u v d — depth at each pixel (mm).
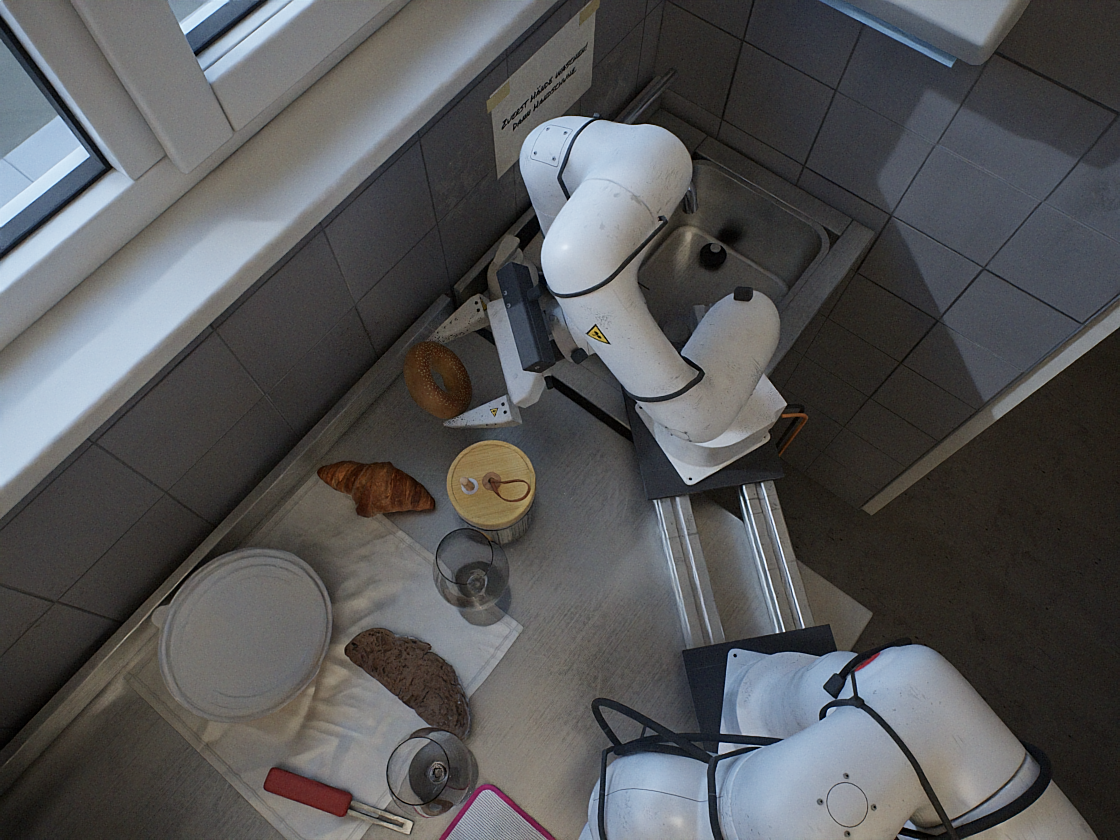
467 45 852
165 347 723
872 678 482
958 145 1053
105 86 646
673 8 1182
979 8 777
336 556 1028
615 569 1021
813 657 861
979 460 2029
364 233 908
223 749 941
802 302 1193
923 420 1542
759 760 473
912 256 1247
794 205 1260
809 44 1081
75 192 713
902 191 1166
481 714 955
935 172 1106
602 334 689
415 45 853
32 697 914
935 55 894
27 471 676
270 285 826
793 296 1198
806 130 1194
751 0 1087
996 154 1028
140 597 976
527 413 1104
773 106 1200
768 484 1021
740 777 486
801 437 1889
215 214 770
